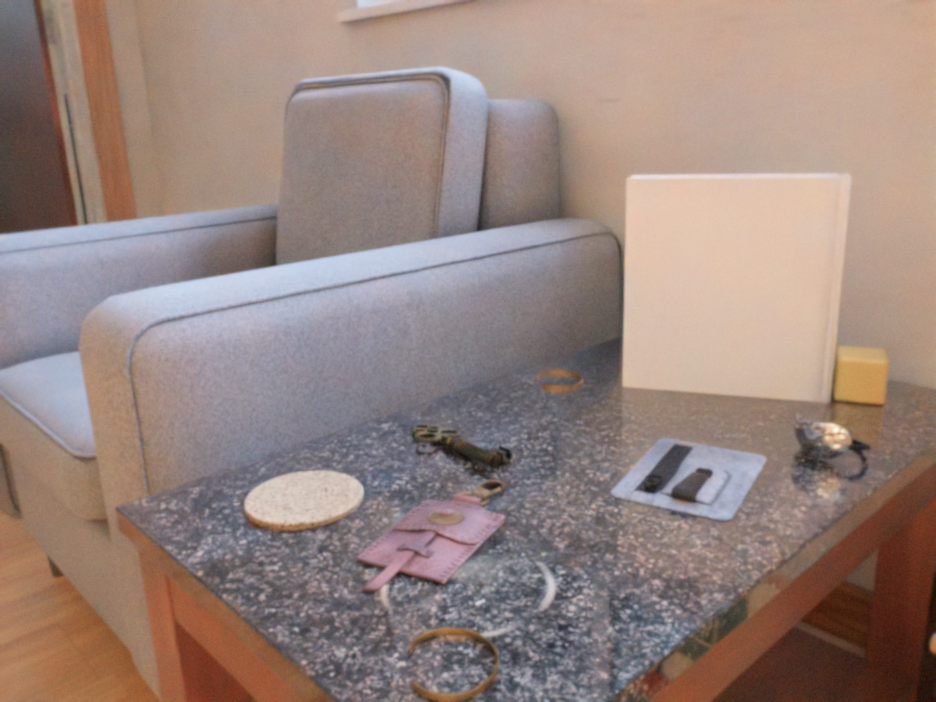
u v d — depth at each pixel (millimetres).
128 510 696
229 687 737
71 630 1291
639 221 897
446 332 1019
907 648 928
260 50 2016
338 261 967
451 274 1019
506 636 512
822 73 1045
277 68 1977
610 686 465
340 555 613
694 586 558
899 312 1038
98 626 1299
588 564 589
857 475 711
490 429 843
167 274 1413
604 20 1267
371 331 941
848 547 700
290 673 503
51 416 1017
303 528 653
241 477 752
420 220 1197
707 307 898
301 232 1399
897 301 1037
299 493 703
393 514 673
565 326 1171
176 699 725
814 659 968
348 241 1306
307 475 737
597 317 1220
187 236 1431
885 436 790
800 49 1059
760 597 566
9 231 3194
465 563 596
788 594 630
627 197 894
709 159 1187
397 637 515
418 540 612
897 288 1034
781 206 844
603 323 1234
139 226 1394
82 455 918
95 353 787
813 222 838
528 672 479
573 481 720
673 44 1190
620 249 1256
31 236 1292
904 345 1042
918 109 973
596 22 1279
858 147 1032
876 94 1003
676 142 1221
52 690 1156
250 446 859
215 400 821
